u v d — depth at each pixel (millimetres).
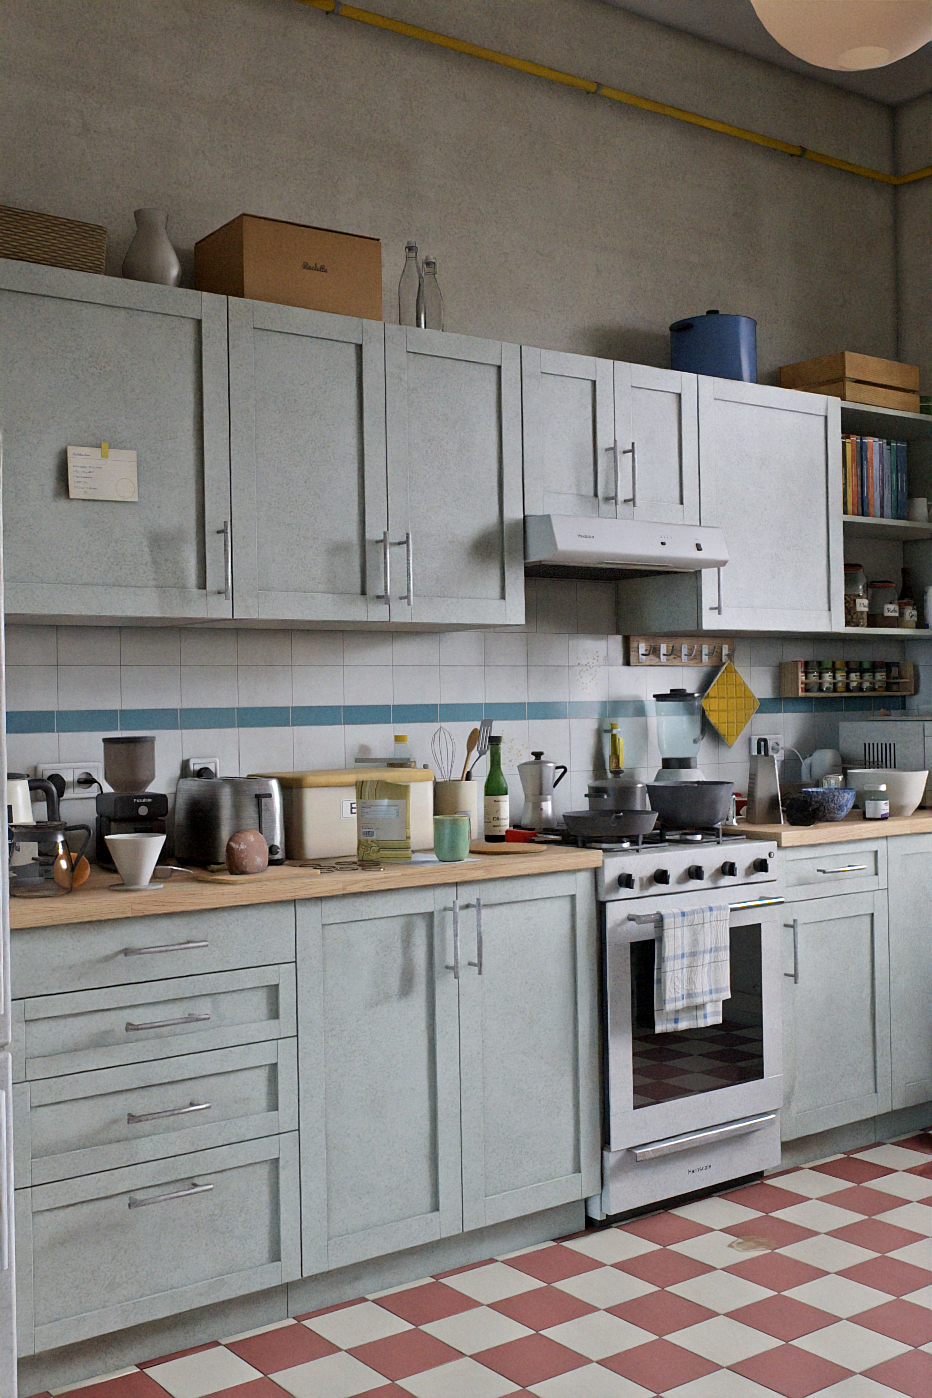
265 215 3668
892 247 5143
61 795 3292
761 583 4224
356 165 3830
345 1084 3087
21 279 2941
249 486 3239
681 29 4531
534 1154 3386
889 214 5136
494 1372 2796
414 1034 3193
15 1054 2664
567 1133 3446
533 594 4153
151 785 3459
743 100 4703
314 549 3344
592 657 4282
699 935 3568
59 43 3358
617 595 4343
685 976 3549
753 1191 3797
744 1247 3409
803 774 4723
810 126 4894
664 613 4186
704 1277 3238
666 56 4502
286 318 3300
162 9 3510
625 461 3905
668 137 4503
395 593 3464
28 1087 2678
